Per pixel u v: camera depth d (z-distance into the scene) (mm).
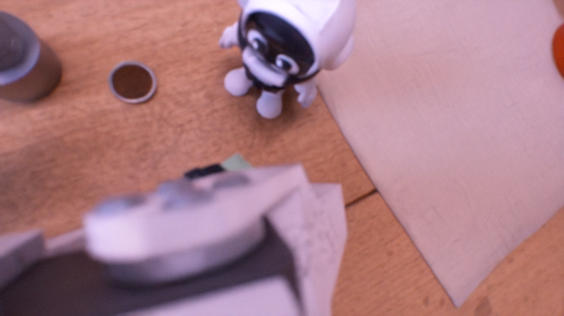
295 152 160
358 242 163
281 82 112
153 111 144
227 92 155
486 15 210
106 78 140
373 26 183
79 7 142
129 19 147
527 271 191
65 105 134
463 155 188
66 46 138
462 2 205
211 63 155
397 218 169
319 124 166
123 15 146
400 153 175
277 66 103
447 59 195
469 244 179
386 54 182
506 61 209
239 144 153
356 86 174
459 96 194
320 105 168
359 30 180
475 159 190
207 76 153
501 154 196
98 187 133
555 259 198
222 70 156
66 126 133
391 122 177
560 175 207
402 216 170
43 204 127
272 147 157
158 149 142
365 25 181
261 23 92
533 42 219
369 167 169
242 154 153
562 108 217
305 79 114
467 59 200
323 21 85
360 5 182
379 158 171
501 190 192
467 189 185
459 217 180
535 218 196
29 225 125
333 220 83
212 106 152
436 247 173
